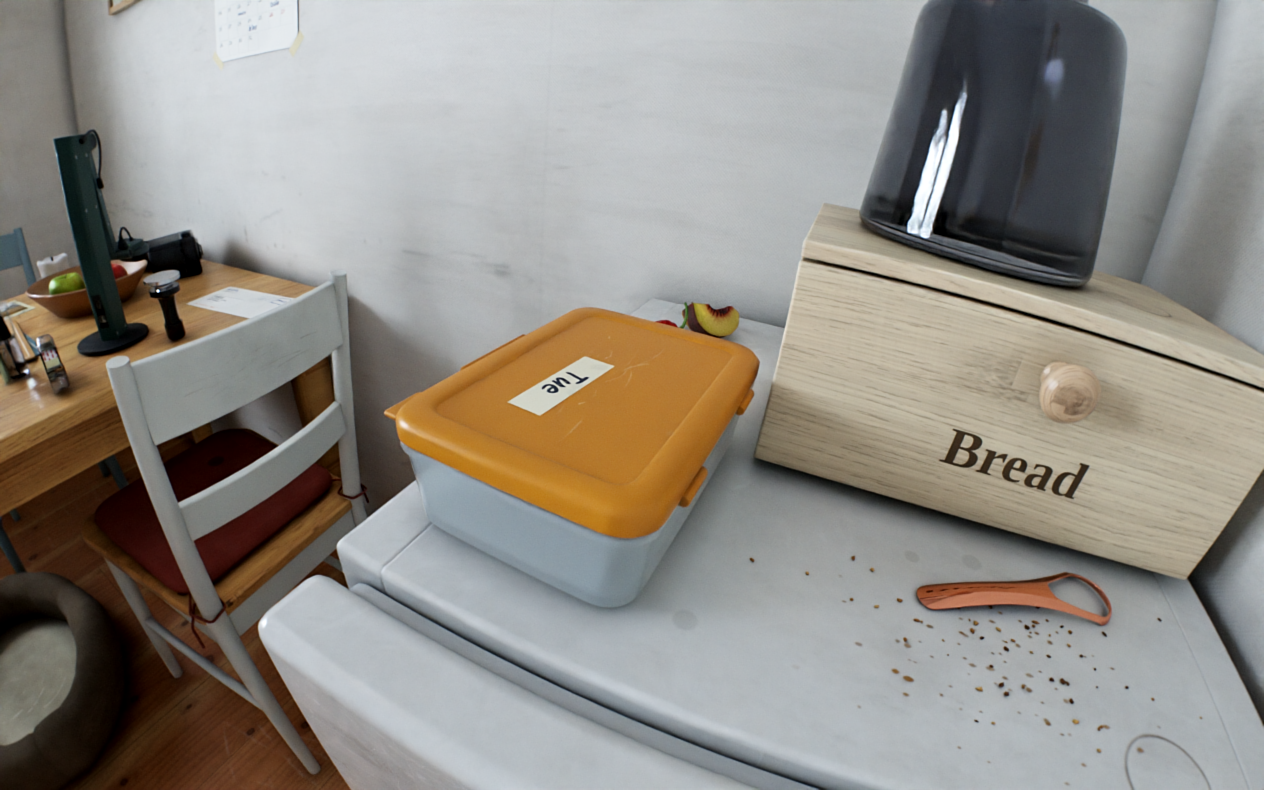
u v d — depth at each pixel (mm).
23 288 1310
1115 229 433
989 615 251
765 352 558
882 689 215
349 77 777
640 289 719
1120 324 224
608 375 320
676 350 360
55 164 1297
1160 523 244
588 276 745
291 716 908
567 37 613
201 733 829
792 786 189
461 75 696
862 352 299
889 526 320
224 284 988
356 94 785
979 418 281
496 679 222
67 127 1293
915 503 320
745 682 221
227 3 822
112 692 778
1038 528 286
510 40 644
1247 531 235
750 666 229
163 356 460
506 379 307
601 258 725
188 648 798
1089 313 230
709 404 293
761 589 272
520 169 720
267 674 981
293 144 892
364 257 923
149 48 988
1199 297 336
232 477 596
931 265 269
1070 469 264
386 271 912
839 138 535
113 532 688
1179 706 181
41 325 764
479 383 300
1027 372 258
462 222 799
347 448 818
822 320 303
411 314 927
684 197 641
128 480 1449
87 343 691
